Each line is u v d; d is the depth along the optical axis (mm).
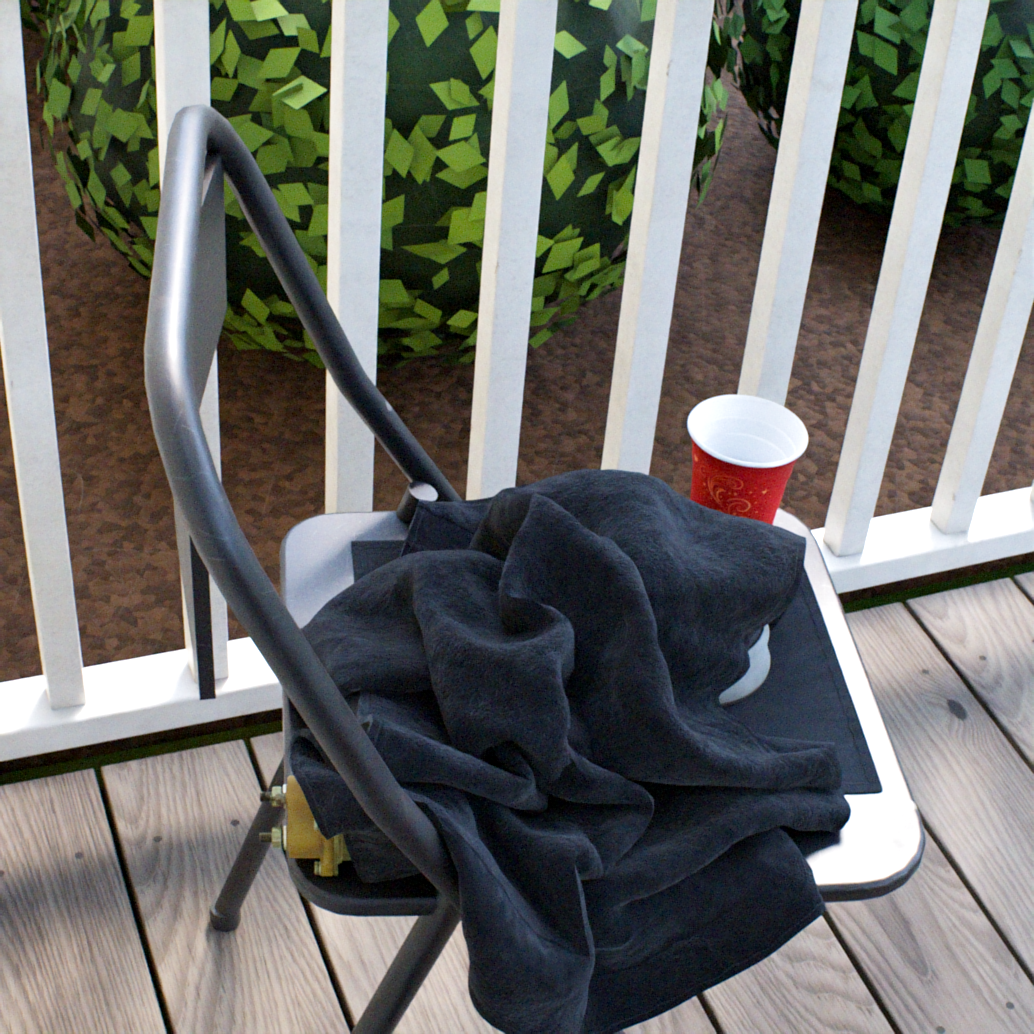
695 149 1907
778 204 1438
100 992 1432
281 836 957
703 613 1041
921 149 1444
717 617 1046
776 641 1155
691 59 1302
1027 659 1842
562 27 1708
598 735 1002
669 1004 995
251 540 1779
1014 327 1601
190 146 944
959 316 2226
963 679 1820
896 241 1508
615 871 972
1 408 1931
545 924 945
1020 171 1521
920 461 1965
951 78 1397
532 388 2027
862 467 1643
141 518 1795
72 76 1772
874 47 2092
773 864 982
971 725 1758
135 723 1495
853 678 1133
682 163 1358
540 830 990
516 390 1440
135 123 1678
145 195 1748
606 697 1004
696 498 1175
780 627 1167
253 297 1745
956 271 2320
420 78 1655
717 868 989
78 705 1483
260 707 1536
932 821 1650
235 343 1948
